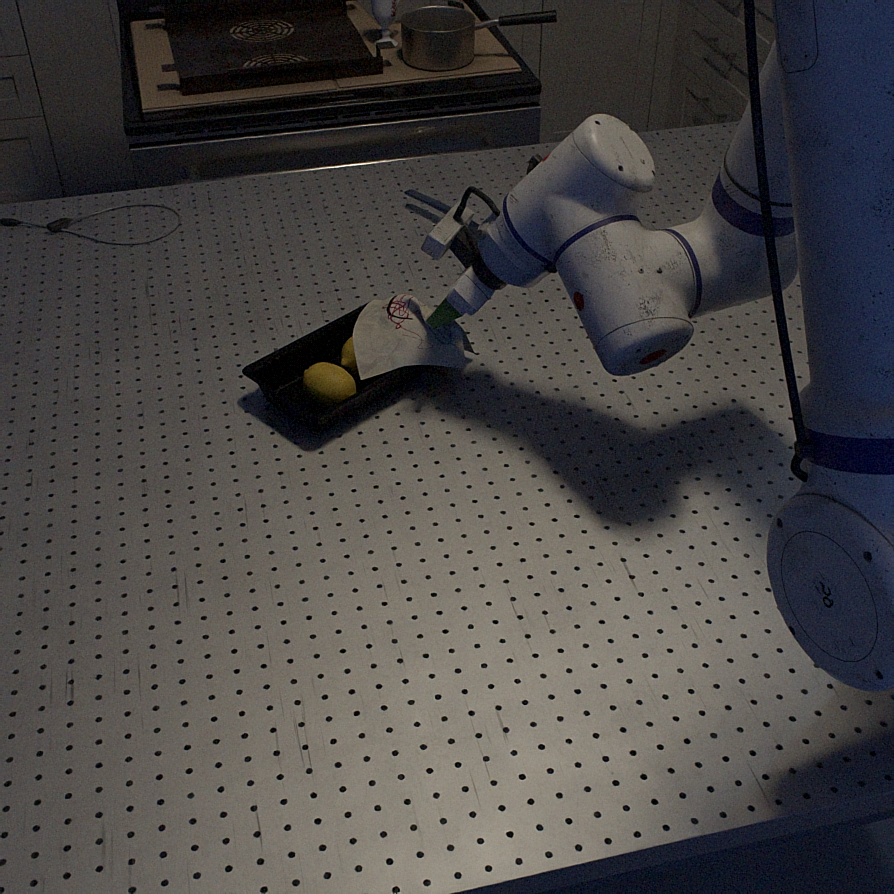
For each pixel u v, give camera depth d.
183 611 1.113
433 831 0.924
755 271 1.164
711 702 1.022
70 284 1.596
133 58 2.174
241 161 2.017
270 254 1.661
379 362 1.367
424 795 0.950
